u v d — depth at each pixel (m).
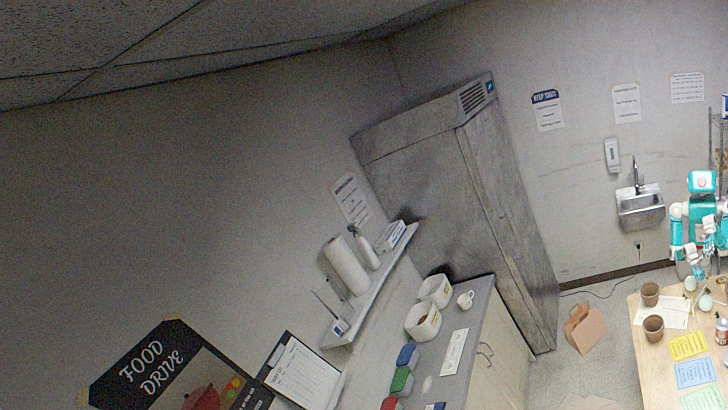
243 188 0.451
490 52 1.597
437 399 1.197
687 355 1.484
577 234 2.705
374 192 1.231
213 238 0.352
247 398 0.415
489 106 1.625
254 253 0.500
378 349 1.159
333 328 0.779
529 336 2.297
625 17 1.780
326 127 0.838
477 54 1.567
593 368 2.409
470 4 1.356
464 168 1.409
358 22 0.708
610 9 1.716
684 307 1.699
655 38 1.932
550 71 1.835
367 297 0.980
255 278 0.500
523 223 2.145
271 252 0.572
